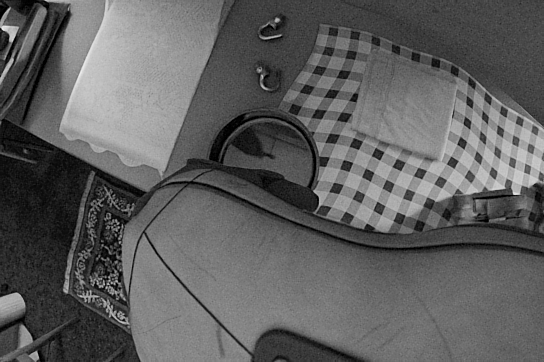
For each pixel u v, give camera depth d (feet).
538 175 0.996
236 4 1.183
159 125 1.181
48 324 4.226
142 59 1.207
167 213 0.167
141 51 1.211
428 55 1.079
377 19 1.115
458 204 0.997
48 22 1.224
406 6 1.551
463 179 1.039
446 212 1.039
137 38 1.218
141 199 0.201
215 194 0.167
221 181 0.178
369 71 1.095
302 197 0.350
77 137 1.223
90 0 1.284
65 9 1.261
